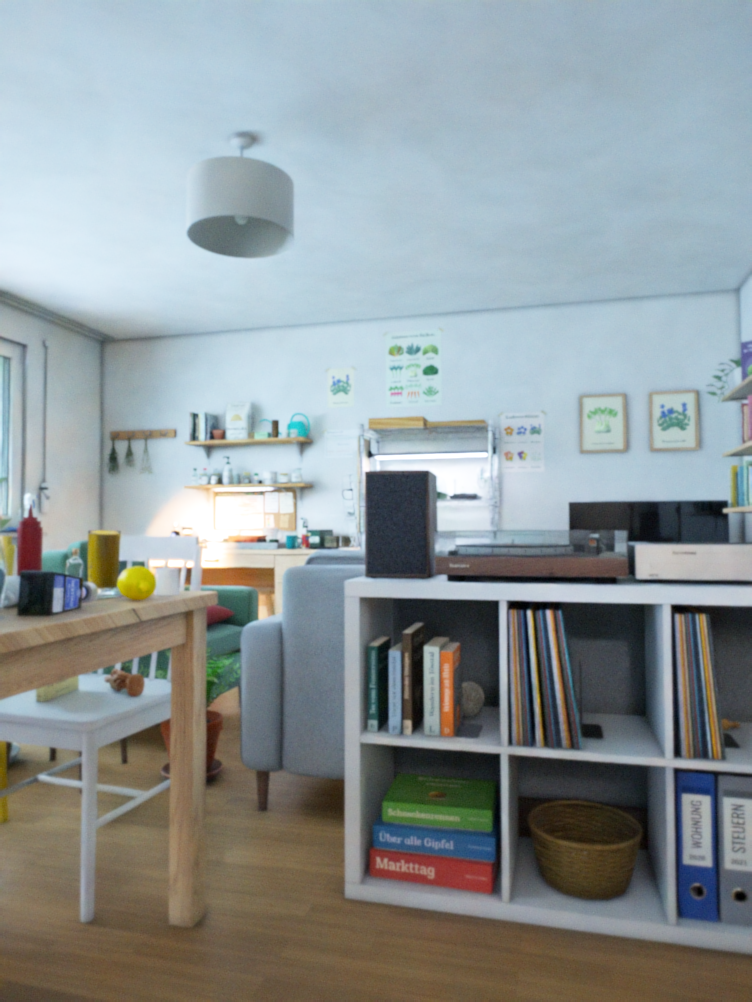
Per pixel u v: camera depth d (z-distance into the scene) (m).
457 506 4.985
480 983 1.374
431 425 4.615
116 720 1.683
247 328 5.420
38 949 1.489
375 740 1.687
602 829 1.798
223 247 2.937
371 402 5.174
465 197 3.269
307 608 2.139
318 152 2.871
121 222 3.524
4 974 1.407
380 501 1.786
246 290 4.547
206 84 2.426
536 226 3.588
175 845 1.582
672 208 3.390
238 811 2.207
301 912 1.629
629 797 1.888
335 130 2.711
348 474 4.787
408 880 1.684
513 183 3.136
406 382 5.110
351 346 5.228
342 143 2.804
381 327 5.174
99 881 1.774
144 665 2.827
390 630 2.014
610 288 4.532
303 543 4.682
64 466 5.321
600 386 4.763
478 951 1.477
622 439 4.698
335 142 2.796
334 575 2.126
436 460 5.035
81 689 1.926
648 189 3.197
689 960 1.444
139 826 2.099
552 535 4.810
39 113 2.593
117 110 2.576
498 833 1.726
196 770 1.591
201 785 1.612
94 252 3.909
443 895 1.631
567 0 2.044
